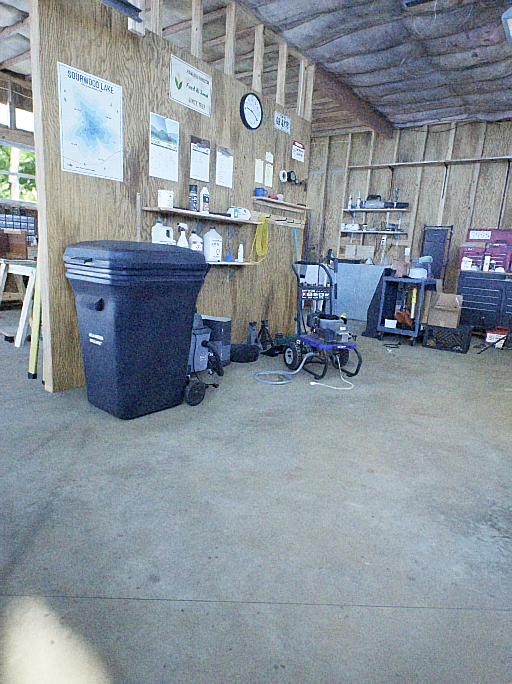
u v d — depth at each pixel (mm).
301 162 4767
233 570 1381
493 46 4108
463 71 4637
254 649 1112
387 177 6971
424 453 2314
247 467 2041
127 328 2304
